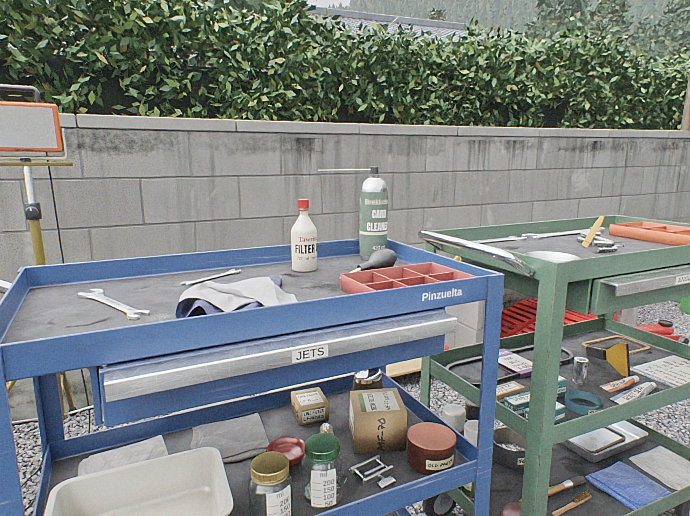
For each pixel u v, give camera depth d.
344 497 0.868
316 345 0.666
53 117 1.472
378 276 0.898
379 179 1.098
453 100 4.355
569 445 1.526
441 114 4.328
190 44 3.277
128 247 2.012
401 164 2.510
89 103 3.143
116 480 0.829
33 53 2.794
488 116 4.352
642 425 1.607
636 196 3.381
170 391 0.623
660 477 1.405
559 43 4.741
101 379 0.584
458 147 2.647
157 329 0.607
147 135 1.964
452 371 1.361
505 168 2.821
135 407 0.608
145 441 1.025
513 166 2.845
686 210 3.661
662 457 1.490
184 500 0.858
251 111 3.512
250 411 1.145
